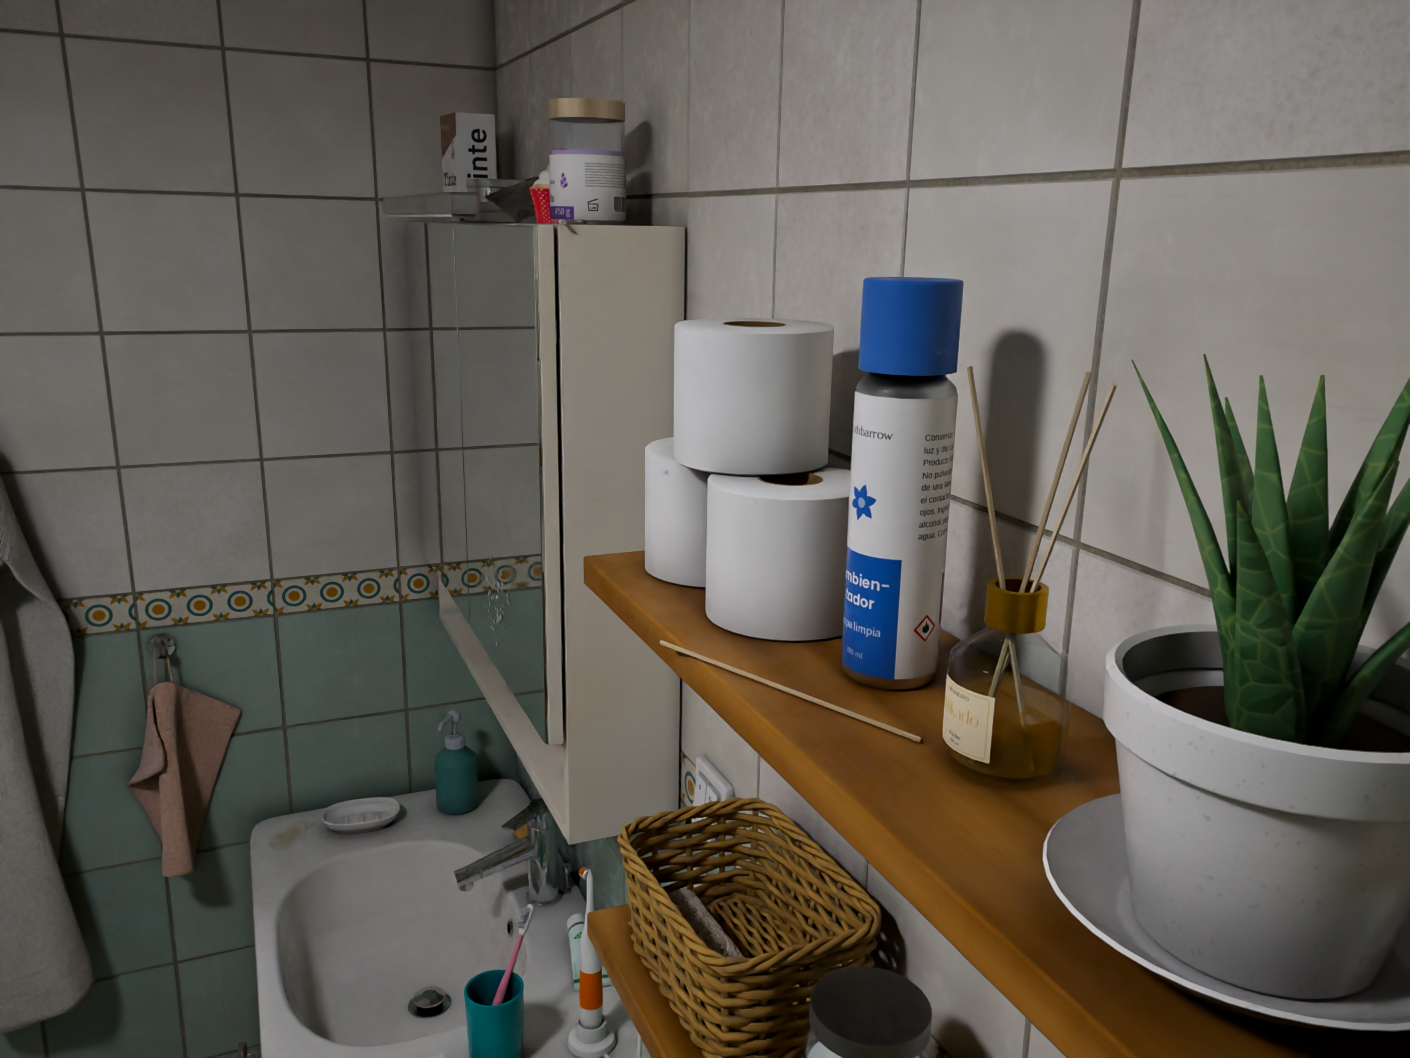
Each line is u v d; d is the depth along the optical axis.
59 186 1.626
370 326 1.831
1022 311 0.675
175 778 1.810
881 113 0.797
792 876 0.973
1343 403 0.489
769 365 0.755
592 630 1.208
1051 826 0.523
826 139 0.870
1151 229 0.579
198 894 1.953
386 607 1.954
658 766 1.281
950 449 0.644
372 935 1.833
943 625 0.780
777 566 0.733
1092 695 0.648
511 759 2.115
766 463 0.772
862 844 0.537
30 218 1.622
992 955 0.448
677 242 1.138
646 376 1.161
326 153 1.745
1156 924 0.426
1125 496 0.611
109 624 1.793
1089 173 0.618
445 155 1.714
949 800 0.544
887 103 0.789
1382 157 0.466
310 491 1.858
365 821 1.927
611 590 0.869
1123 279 0.599
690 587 0.857
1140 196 0.584
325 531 1.883
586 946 1.375
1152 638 0.460
